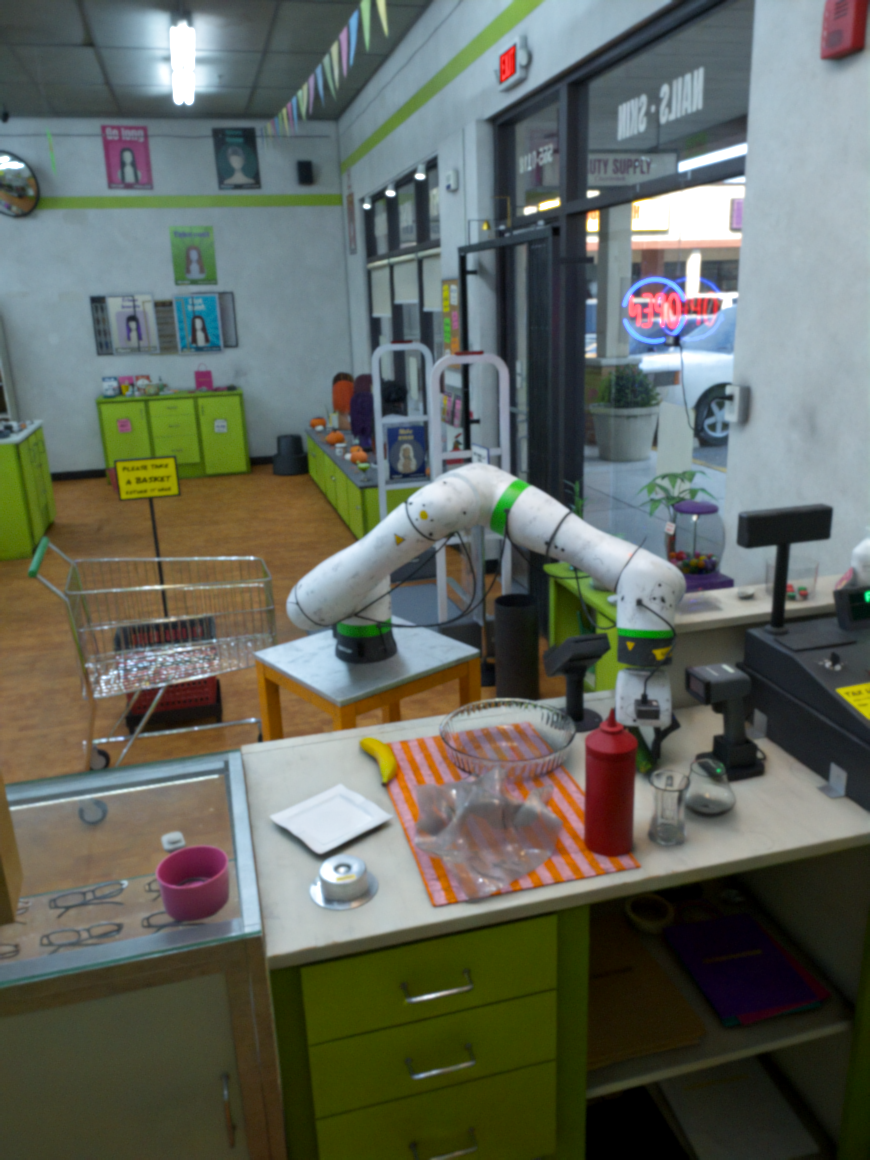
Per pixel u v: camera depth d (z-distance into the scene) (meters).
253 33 6.386
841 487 2.579
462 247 5.274
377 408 5.524
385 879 1.379
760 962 1.788
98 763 3.574
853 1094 1.690
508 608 3.881
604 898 1.350
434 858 1.419
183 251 9.520
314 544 6.865
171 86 7.834
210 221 9.507
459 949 1.332
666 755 1.714
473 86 5.258
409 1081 1.378
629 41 3.560
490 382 5.603
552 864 1.392
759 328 2.869
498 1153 1.469
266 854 1.453
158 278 9.533
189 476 9.687
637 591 1.621
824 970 1.777
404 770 1.687
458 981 1.348
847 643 1.710
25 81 7.502
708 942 1.847
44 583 2.929
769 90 2.694
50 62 6.946
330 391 10.329
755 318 2.884
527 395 4.511
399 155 7.141
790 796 1.561
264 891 1.362
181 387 9.900
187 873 1.330
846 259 2.459
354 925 1.280
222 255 9.631
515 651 3.932
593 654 1.764
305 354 10.142
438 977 1.336
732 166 2.996
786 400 2.777
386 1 5.838
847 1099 1.704
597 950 1.831
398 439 5.624
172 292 9.607
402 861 1.422
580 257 4.055
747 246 2.883
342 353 10.244
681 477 3.222
